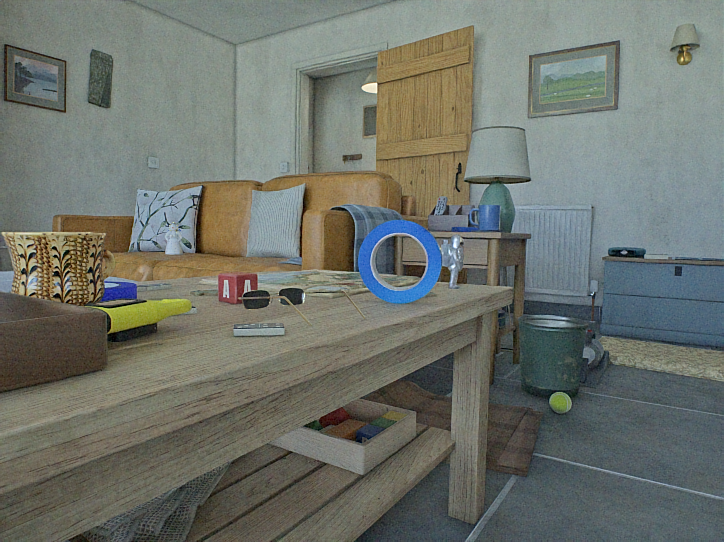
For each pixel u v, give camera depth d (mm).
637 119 3015
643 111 2995
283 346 426
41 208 3461
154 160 4165
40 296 499
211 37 4617
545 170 3332
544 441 1312
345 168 5734
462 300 745
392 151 3864
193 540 618
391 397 1535
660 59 2930
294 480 779
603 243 3159
